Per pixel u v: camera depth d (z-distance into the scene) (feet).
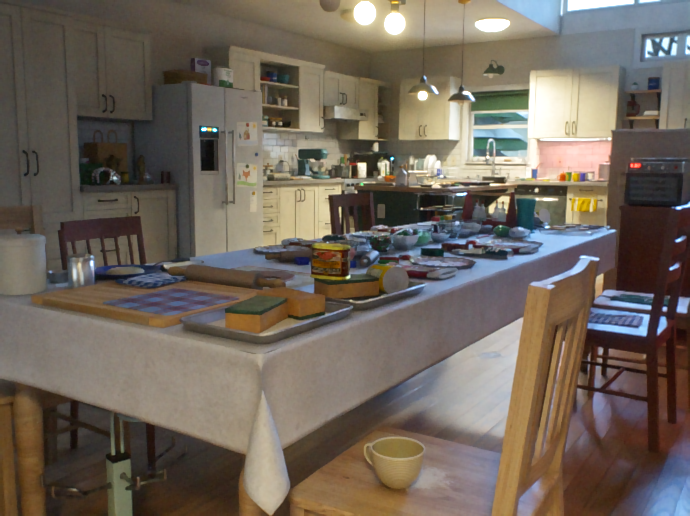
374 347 5.226
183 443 8.892
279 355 4.249
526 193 25.743
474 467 4.866
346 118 26.991
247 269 7.257
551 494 4.781
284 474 3.784
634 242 14.536
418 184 19.162
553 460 4.802
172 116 19.318
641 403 10.518
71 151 16.538
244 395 4.212
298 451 8.675
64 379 5.238
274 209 23.186
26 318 5.430
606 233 11.373
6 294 5.793
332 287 5.541
